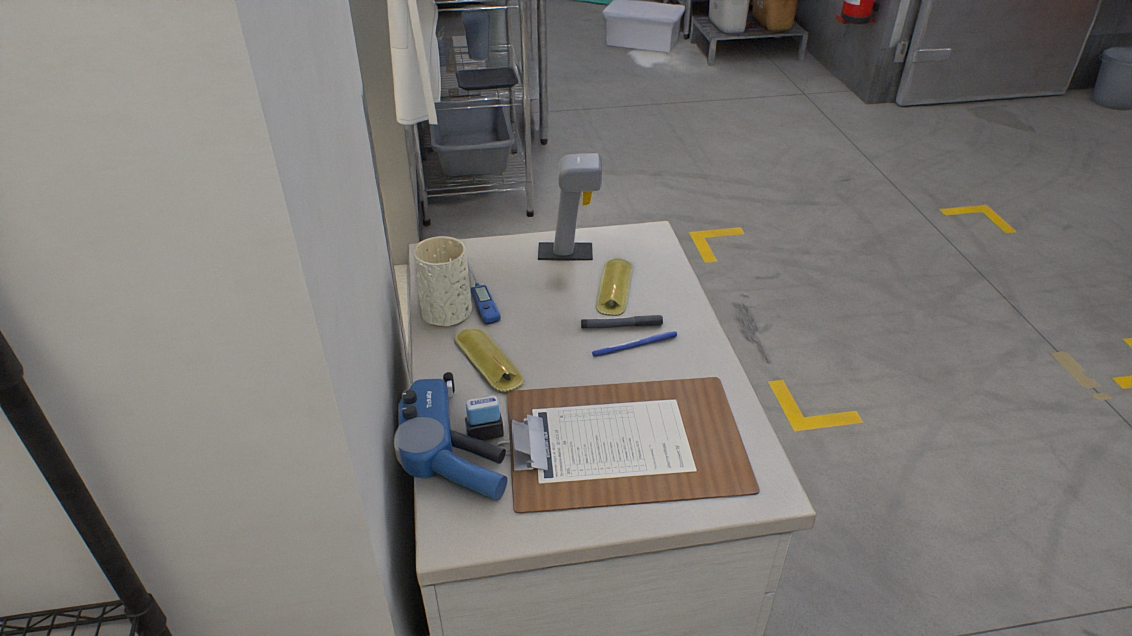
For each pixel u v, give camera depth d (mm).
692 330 1342
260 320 699
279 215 640
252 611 952
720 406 1197
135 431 751
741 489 1075
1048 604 1951
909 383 2561
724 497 1068
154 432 756
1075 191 3530
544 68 3613
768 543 1089
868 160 3748
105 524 791
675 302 1402
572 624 1130
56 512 798
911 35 4037
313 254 733
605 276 1453
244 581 915
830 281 2993
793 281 2992
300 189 703
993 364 2635
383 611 998
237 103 579
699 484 1081
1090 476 2266
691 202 3439
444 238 1332
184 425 757
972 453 2331
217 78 566
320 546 900
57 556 837
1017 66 4167
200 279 663
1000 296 2926
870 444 2356
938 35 3980
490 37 3709
